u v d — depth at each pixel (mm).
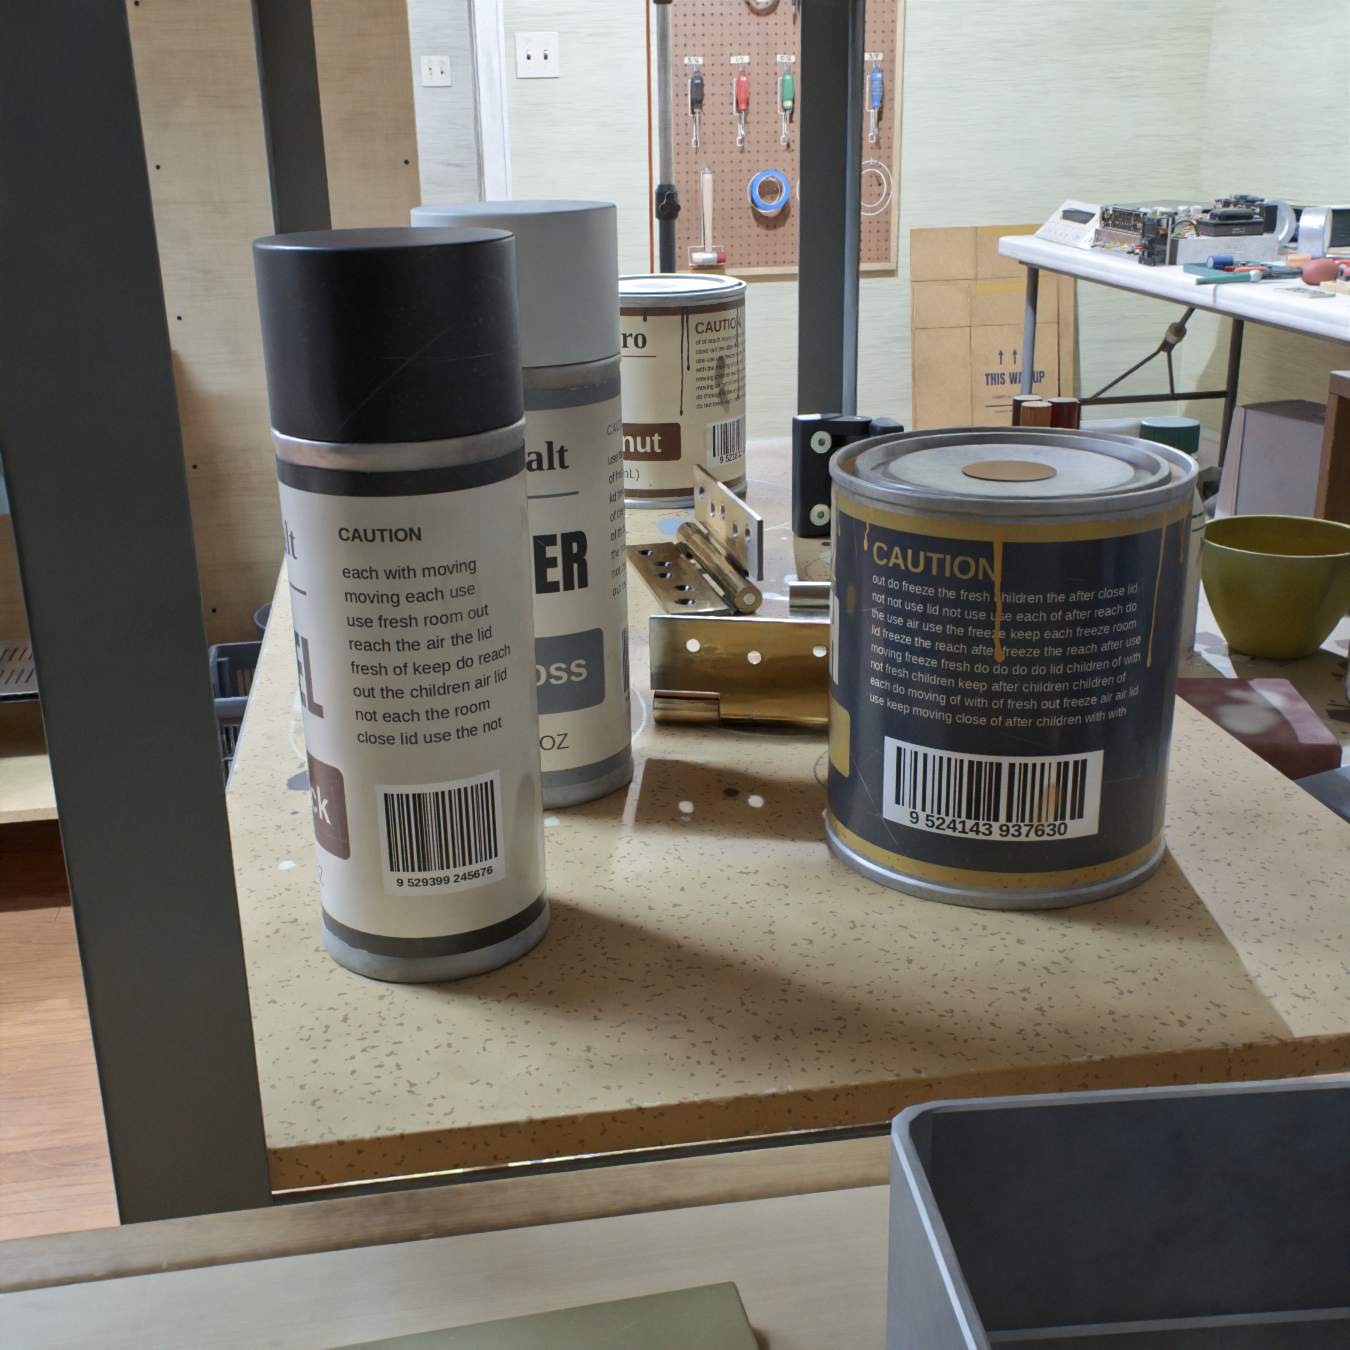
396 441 400
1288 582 949
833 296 1116
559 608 536
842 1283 304
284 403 407
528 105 4503
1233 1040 415
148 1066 364
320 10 2497
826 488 884
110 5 294
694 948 465
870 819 498
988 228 4802
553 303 504
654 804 560
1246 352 4646
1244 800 554
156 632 332
